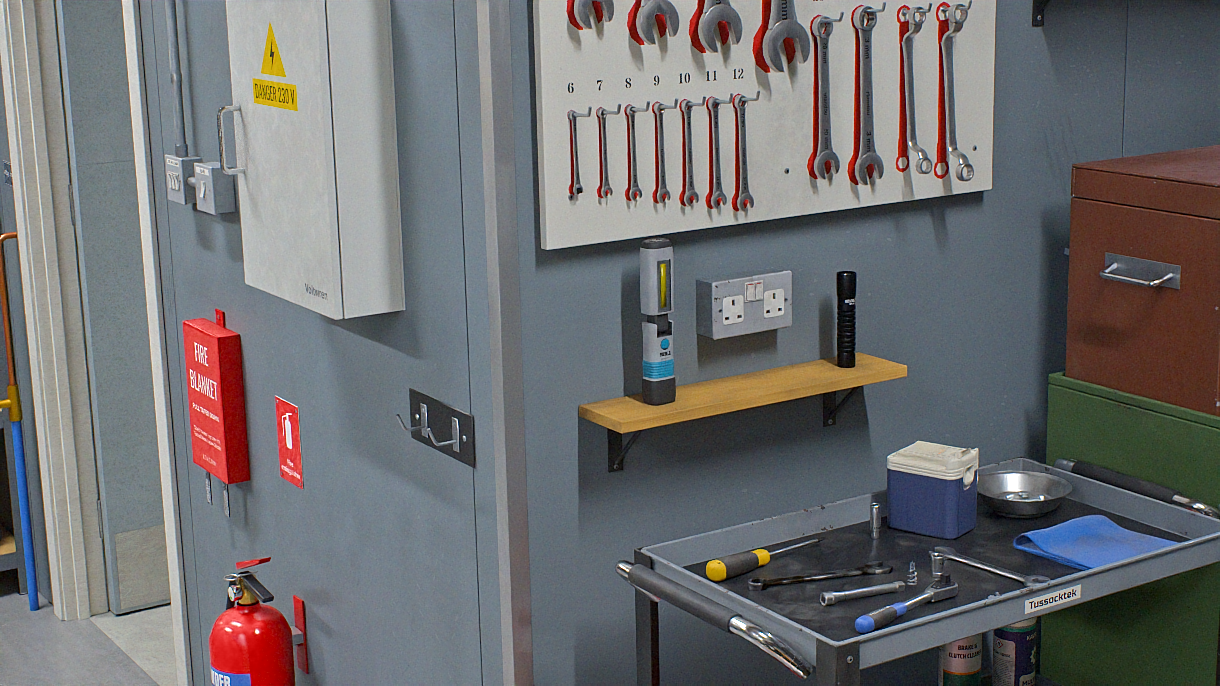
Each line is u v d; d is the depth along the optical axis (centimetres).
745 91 272.3
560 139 256.9
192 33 344.3
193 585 388.9
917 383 305.0
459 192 265.4
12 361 470.2
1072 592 246.4
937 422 309.0
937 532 272.3
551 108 255.3
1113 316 298.6
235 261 342.4
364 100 275.7
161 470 391.4
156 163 370.9
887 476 276.3
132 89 372.4
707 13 262.6
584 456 272.2
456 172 265.3
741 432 287.1
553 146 256.5
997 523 278.6
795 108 277.8
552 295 264.3
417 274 280.4
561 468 270.4
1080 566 258.9
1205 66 328.5
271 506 344.8
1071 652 314.8
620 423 260.8
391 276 283.3
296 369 325.4
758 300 278.4
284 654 332.6
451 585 285.8
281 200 290.3
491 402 266.3
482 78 254.6
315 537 329.0
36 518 488.4
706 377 281.6
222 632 330.1
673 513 282.8
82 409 468.7
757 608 237.6
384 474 300.7
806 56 272.7
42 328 459.6
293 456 331.9
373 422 301.4
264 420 341.6
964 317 308.1
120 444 470.4
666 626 286.0
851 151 285.0
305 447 327.0
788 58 275.4
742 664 295.6
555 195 258.1
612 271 269.1
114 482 471.4
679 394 274.0
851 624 241.4
